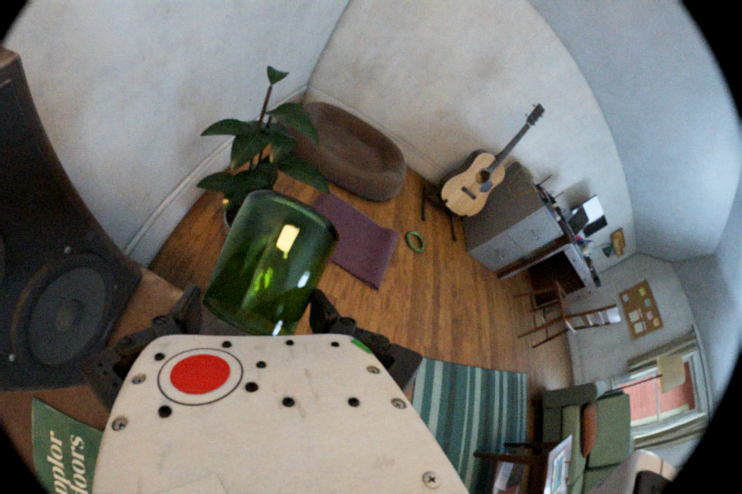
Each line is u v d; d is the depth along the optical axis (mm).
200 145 636
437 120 1465
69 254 78
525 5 642
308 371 66
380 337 117
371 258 1081
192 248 700
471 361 1095
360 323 902
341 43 1157
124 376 52
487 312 1404
